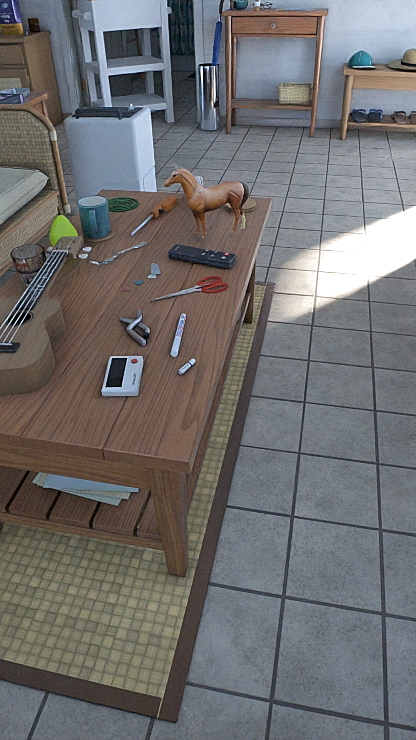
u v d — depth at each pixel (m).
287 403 1.531
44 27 3.866
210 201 1.328
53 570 1.122
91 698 0.921
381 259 2.221
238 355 1.706
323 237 2.400
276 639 1.004
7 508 1.108
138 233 1.443
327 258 2.237
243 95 3.893
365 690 0.926
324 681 0.941
